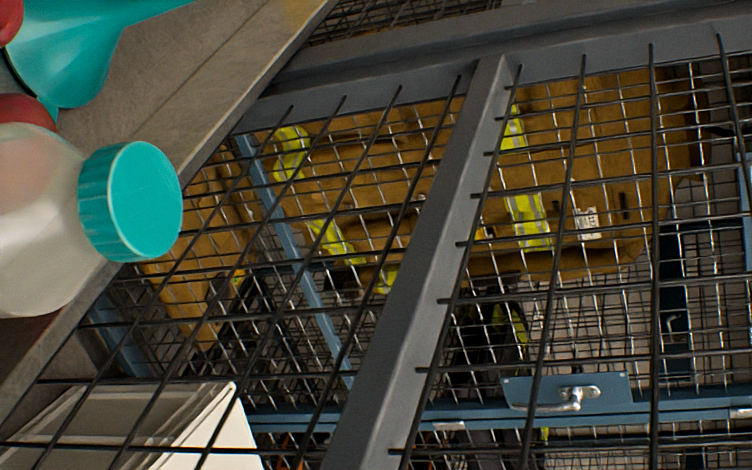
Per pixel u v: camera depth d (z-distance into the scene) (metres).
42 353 0.434
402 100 0.685
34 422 1.637
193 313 1.790
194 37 0.762
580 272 1.709
